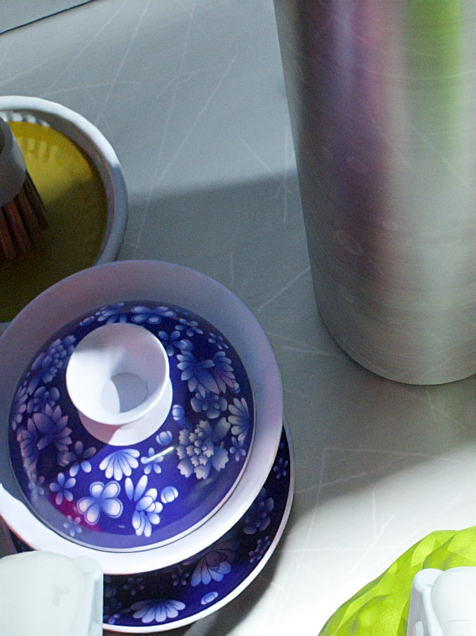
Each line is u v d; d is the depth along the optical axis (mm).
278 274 656
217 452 555
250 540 599
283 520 593
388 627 478
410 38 474
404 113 502
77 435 550
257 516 603
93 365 549
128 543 549
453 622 181
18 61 693
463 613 181
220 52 696
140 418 551
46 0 692
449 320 599
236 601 604
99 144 651
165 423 552
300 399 636
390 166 525
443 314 595
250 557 594
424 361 621
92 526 548
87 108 684
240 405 565
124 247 660
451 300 588
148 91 688
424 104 498
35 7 693
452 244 560
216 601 583
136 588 594
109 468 547
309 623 602
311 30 490
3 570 178
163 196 669
